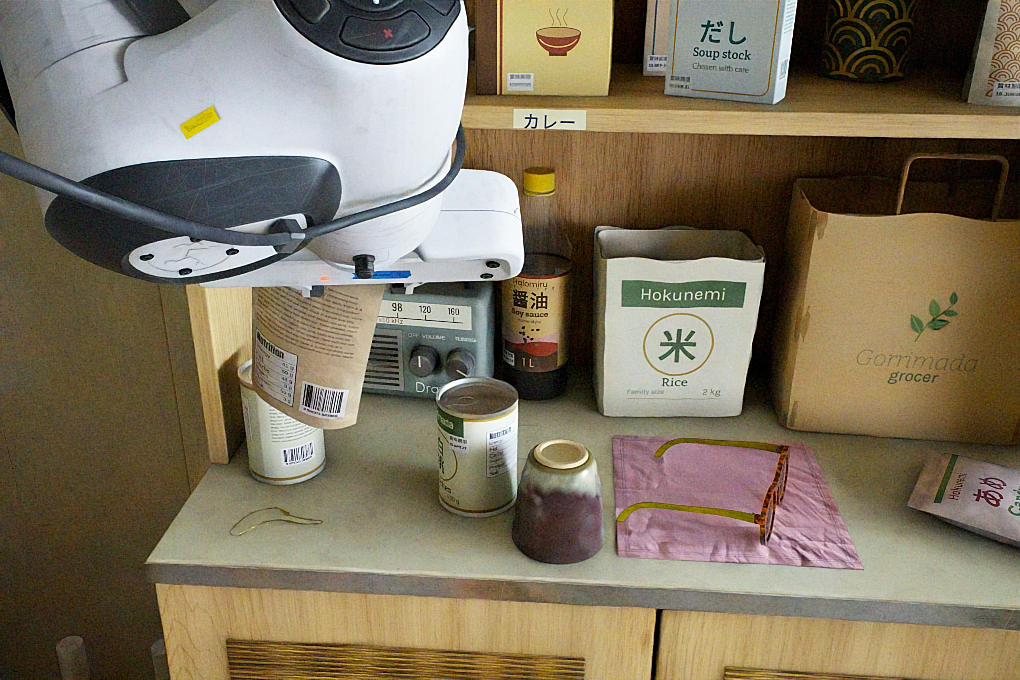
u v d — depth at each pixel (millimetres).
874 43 919
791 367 1027
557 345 1079
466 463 873
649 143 1077
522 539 844
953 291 964
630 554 846
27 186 1160
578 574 822
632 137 1076
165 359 1245
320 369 686
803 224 984
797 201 1028
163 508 1342
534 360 1078
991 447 1025
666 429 1052
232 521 888
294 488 939
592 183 1100
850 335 996
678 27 840
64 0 354
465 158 1099
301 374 693
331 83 336
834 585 813
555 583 814
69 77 347
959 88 905
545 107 811
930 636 820
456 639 858
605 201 1108
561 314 1066
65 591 1414
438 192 432
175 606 864
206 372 936
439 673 872
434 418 1069
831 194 1074
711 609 813
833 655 836
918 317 979
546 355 1077
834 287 978
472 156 1097
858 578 822
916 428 1030
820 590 806
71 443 1308
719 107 815
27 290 1217
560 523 820
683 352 1039
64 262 1198
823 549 856
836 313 987
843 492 942
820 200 1078
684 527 884
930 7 1001
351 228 446
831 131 803
